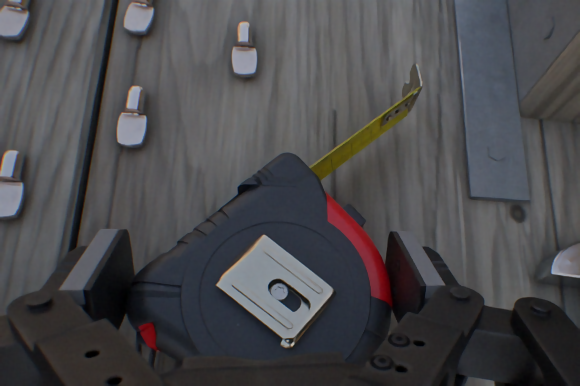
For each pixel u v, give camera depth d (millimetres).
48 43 188
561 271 183
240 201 155
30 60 185
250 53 199
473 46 222
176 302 142
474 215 200
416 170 201
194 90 194
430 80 215
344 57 211
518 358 123
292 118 198
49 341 90
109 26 200
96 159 178
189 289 143
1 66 182
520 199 202
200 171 184
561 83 197
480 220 199
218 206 181
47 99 182
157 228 175
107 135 182
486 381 180
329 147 197
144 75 192
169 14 202
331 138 198
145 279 143
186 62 197
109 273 132
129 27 192
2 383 107
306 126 198
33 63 185
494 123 211
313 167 176
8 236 165
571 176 214
